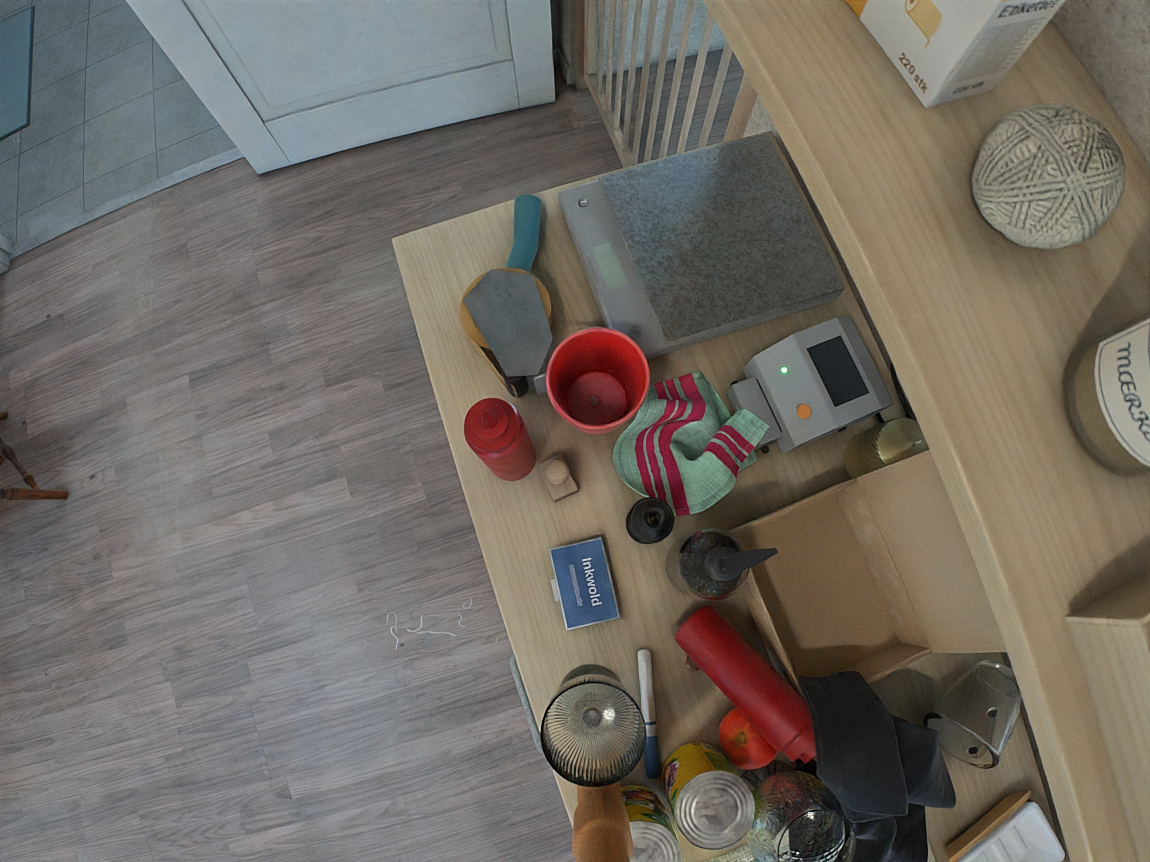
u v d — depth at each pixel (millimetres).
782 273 716
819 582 672
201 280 1735
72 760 1436
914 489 560
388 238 1758
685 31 1043
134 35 1968
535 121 1843
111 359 1684
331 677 1499
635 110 1852
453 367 728
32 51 1974
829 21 359
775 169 747
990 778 624
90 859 1376
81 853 1379
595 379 717
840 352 642
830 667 652
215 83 1422
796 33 356
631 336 704
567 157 1814
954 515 523
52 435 1634
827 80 348
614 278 720
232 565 1558
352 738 1467
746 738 592
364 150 1826
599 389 713
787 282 714
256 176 1811
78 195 1813
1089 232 278
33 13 2021
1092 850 254
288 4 1277
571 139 1828
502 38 1566
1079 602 282
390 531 1579
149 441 1630
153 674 1493
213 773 1441
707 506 671
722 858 606
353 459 1619
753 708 566
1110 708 258
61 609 1526
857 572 674
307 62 1459
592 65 1721
